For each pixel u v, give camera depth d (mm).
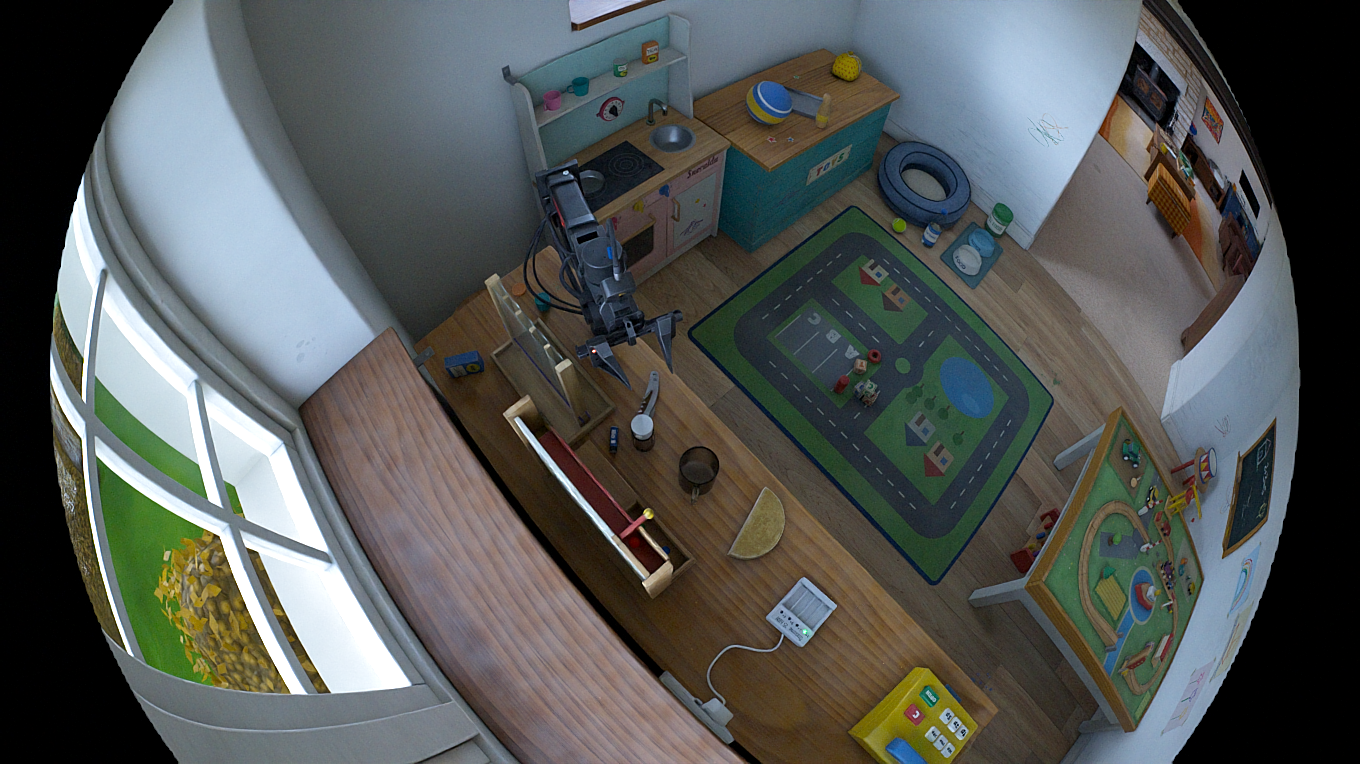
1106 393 1955
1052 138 1739
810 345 2010
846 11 2073
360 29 843
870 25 2146
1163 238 2542
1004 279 2197
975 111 2029
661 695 605
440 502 704
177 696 106
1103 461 1327
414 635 620
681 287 2111
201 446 404
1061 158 1764
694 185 1823
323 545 596
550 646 629
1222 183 2767
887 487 1783
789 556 952
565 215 938
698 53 1751
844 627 893
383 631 573
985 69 1804
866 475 1802
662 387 1090
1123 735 877
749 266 2161
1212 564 1023
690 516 983
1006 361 2004
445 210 1521
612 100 1618
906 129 2462
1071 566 1189
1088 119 1480
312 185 1032
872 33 2177
